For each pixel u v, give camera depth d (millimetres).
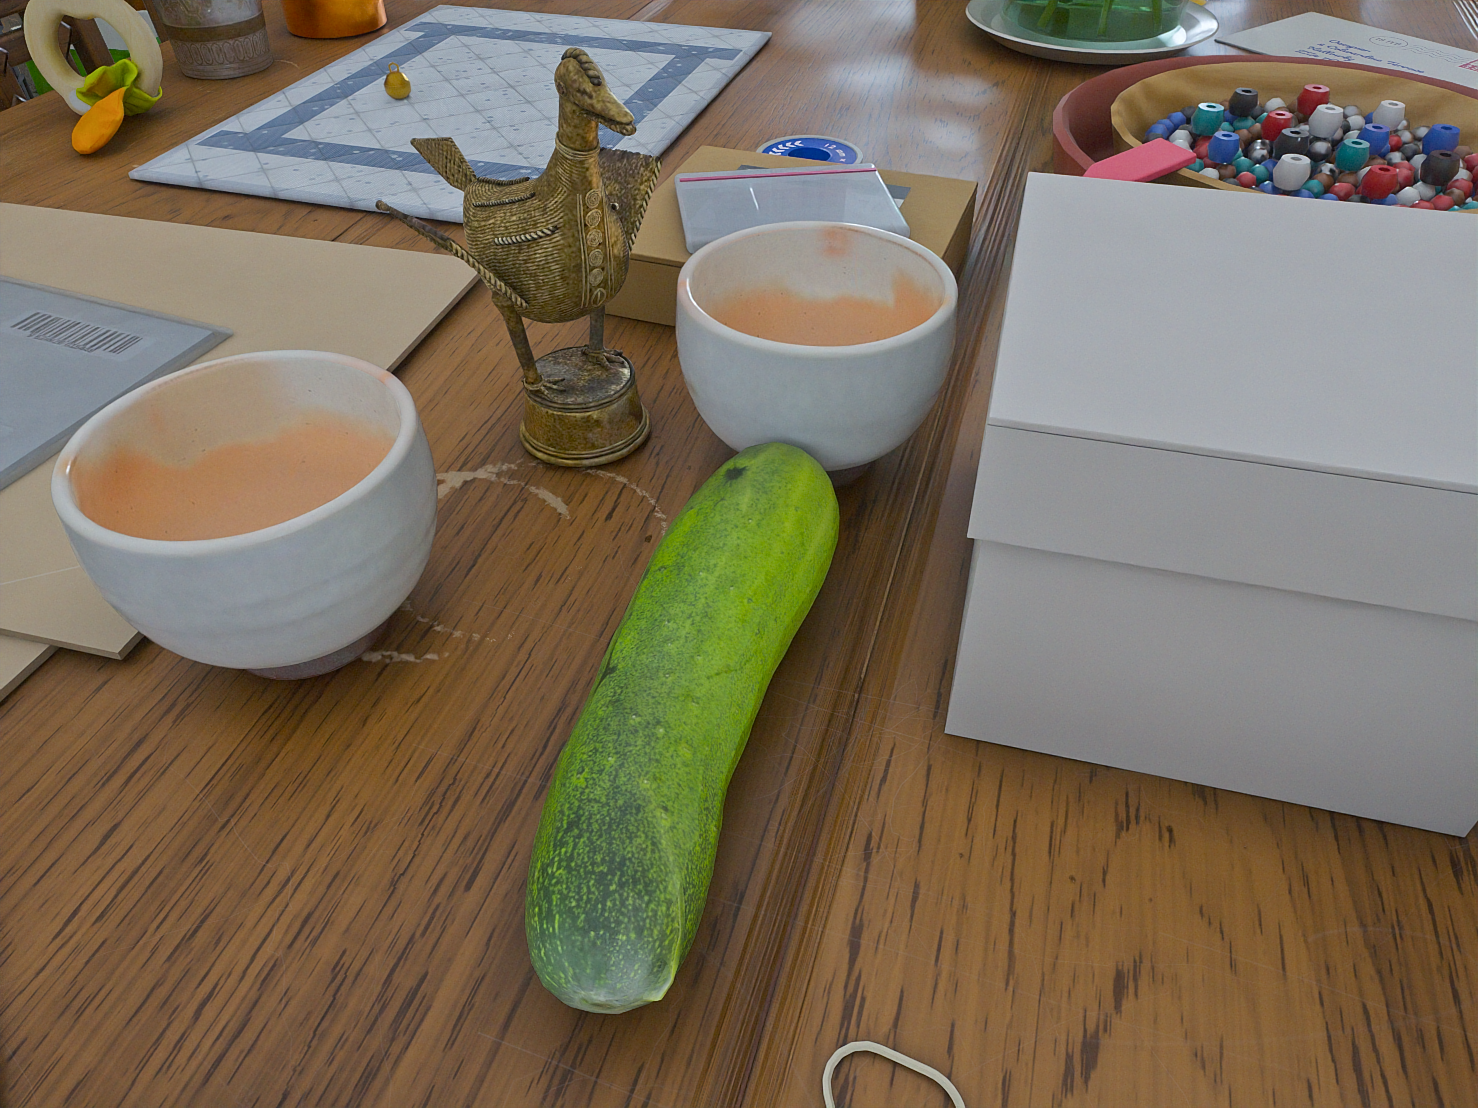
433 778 272
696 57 701
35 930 242
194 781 273
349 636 273
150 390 286
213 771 275
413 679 298
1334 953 236
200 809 267
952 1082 216
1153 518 218
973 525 231
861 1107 213
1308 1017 226
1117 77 512
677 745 233
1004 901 246
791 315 380
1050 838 259
